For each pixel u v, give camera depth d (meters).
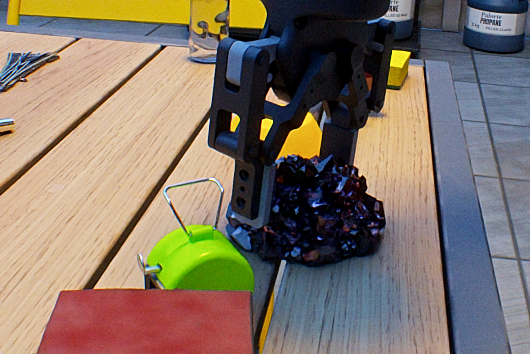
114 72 0.764
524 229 2.160
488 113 3.078
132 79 0.750
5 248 0.443
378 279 0.442
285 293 0.421
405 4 3.639
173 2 1.262
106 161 0.567
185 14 1.261
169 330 0.296
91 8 1.249
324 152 0.513
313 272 0.444
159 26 3.990
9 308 0.389
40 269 0.425
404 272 0.451
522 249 2.051
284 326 0.393
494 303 0.427
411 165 0.601
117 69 0.773
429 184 0.570
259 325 0.402
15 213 0.482
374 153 0.618
